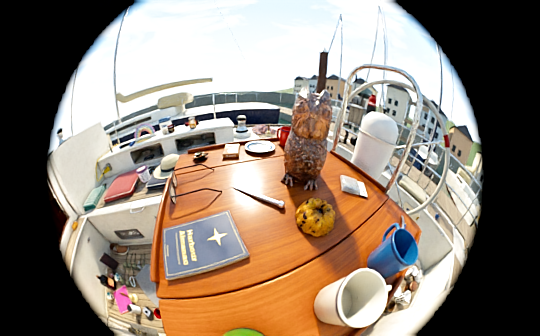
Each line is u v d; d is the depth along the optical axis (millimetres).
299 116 286
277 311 131
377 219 274
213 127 1120
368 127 414
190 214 282
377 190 380
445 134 159
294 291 160
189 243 209
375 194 361
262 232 260
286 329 103
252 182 398
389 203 321
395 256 113
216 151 573
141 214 628
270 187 382
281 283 173
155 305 364
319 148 319
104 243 470
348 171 479
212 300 137
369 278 108
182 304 116
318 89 4453
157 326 230
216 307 128
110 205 517
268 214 301
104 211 454
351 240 234
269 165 484
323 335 83
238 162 496
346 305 118
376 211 313
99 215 416
